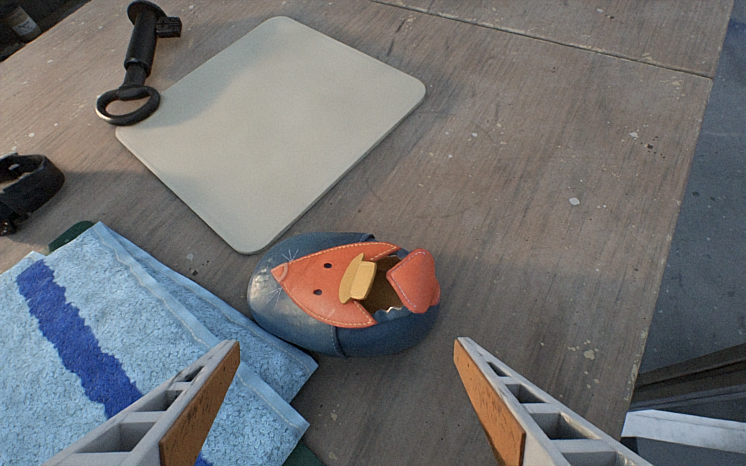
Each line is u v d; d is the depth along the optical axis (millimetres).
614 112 283
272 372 198
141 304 212
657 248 227
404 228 254
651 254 226
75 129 343
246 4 417
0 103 376
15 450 177
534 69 315
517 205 253
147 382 186
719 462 681
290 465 190
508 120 291
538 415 85
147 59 355
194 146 308
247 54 363
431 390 202
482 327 216
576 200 250
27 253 279
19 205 277
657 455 696
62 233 285
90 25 432
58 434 179
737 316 1027
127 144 318
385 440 193
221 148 304
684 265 1112
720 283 1075
